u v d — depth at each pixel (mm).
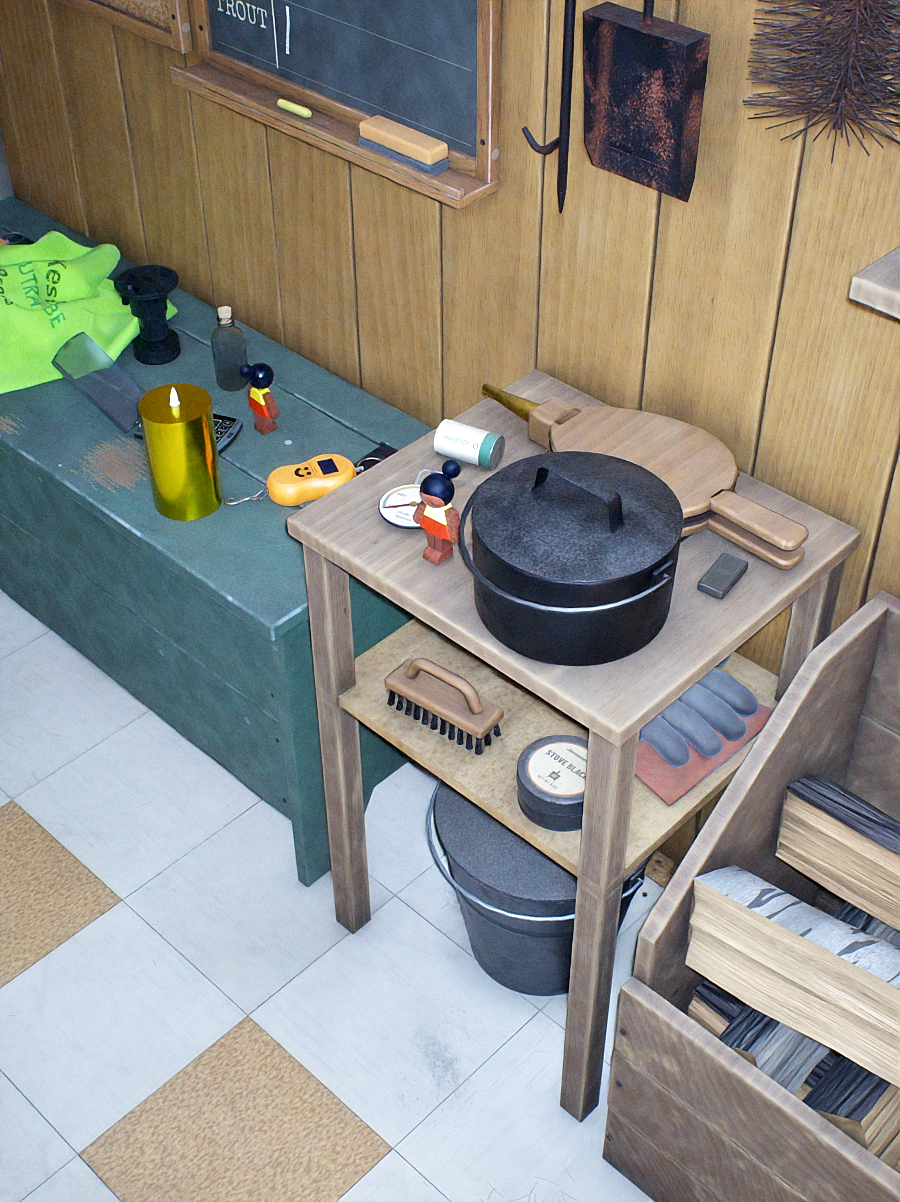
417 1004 1704
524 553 1195
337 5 1518
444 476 1293
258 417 1739
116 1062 1653
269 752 1724
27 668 2116
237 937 1774
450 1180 1548
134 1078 1638
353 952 1757
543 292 1525
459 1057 1654
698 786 1429
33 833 1895
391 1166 1560
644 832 1388
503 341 1605
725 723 1449
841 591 1436
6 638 2163
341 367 1836
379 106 1547
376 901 1811
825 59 1061
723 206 1315
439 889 1824
